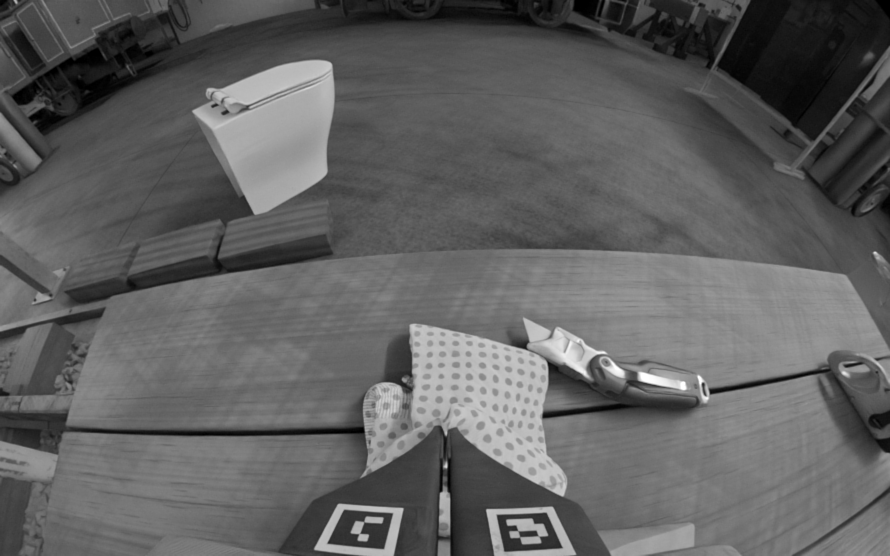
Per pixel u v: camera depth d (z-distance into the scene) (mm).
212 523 174
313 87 847
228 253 920
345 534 66
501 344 212
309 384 218
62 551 152
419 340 212
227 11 4183
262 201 1103
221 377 220
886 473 158
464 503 79
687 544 147
